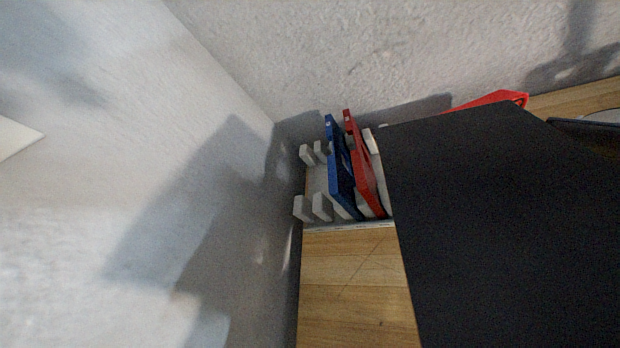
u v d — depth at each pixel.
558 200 0.072
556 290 0.056
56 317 0.108
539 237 0.066
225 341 0.181
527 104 0.328
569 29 0.260
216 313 0.183
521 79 0.319
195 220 0.196
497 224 0.074
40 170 0.121
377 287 0.234
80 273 0.120
